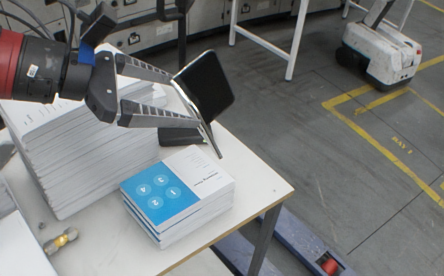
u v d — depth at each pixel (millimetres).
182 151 846
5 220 716
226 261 1785
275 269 1740
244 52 2781
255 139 2253
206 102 550
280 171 2131
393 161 2239
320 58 2816
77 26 2081
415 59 2476
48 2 1835
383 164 2217
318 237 1923
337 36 3076
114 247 836
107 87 399
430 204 2083
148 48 2628
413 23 3478
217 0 2543
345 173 2154
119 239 846
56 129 657
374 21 2403
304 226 1861
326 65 2764
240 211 893
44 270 664
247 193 920
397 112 2517
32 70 348
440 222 2020
